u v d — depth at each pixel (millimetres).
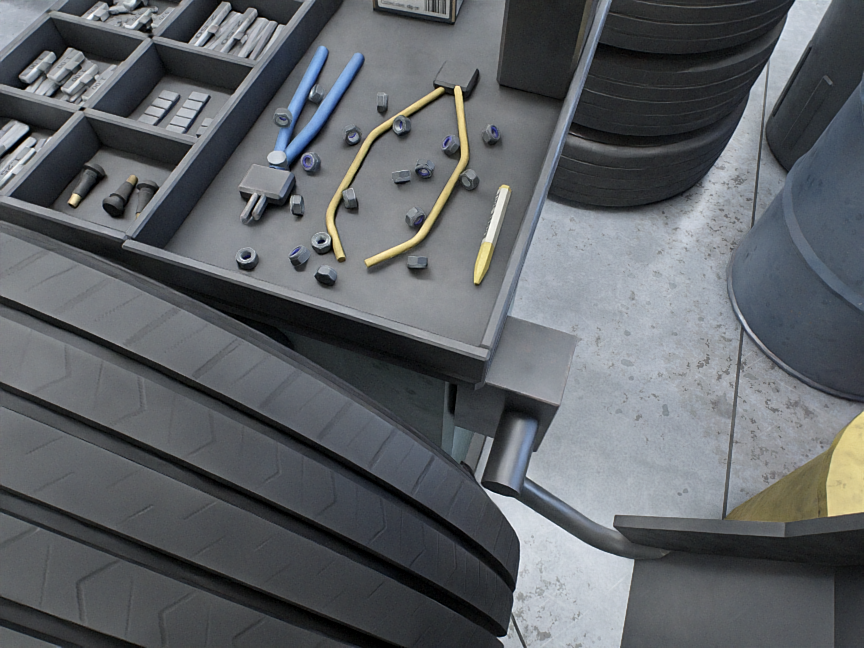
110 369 266
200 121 604
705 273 1602
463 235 536
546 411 565
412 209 526
